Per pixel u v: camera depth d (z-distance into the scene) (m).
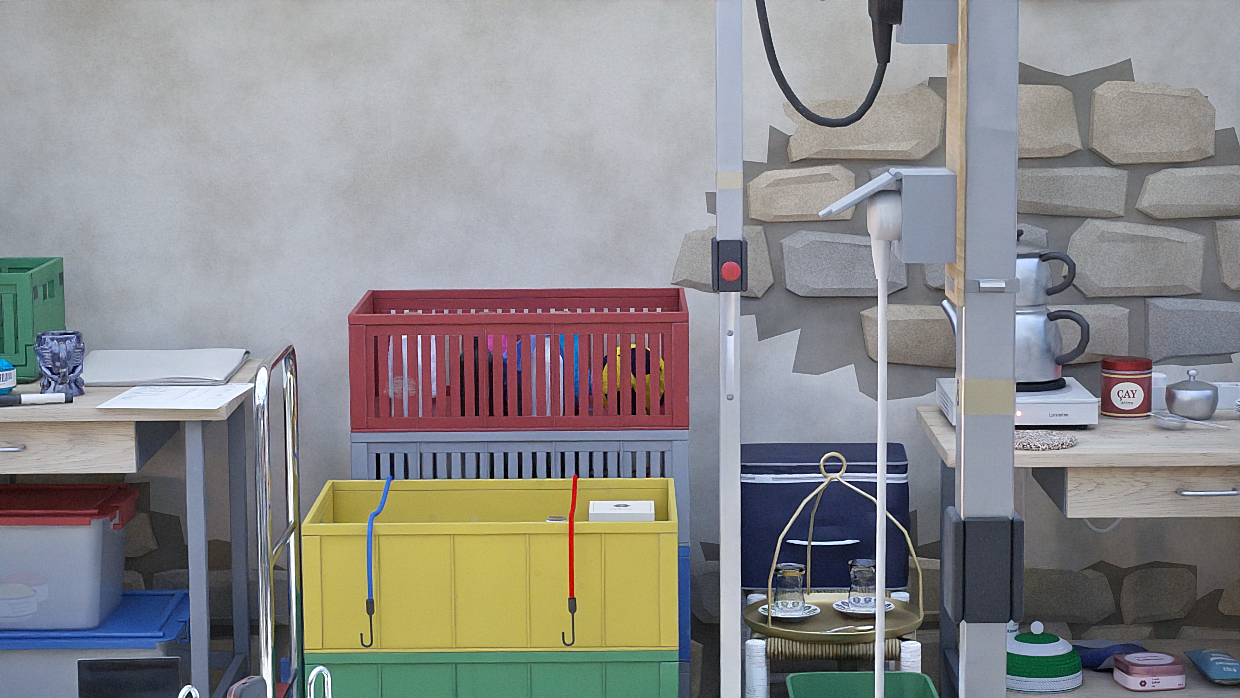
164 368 5.165
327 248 5.436
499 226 5.435
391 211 5.429
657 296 5.358
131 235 5.429
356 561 4.513
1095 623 5.542
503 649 4.526
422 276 5.446
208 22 5.380
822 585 5.173
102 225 5.429
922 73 5.382
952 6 2.052
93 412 4.787
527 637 4.527
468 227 5.436
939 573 5.515
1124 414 5.193
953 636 5.385
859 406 5.472
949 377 5.471
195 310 5.447
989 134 2.076
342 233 5.432
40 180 5.419
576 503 4.891
